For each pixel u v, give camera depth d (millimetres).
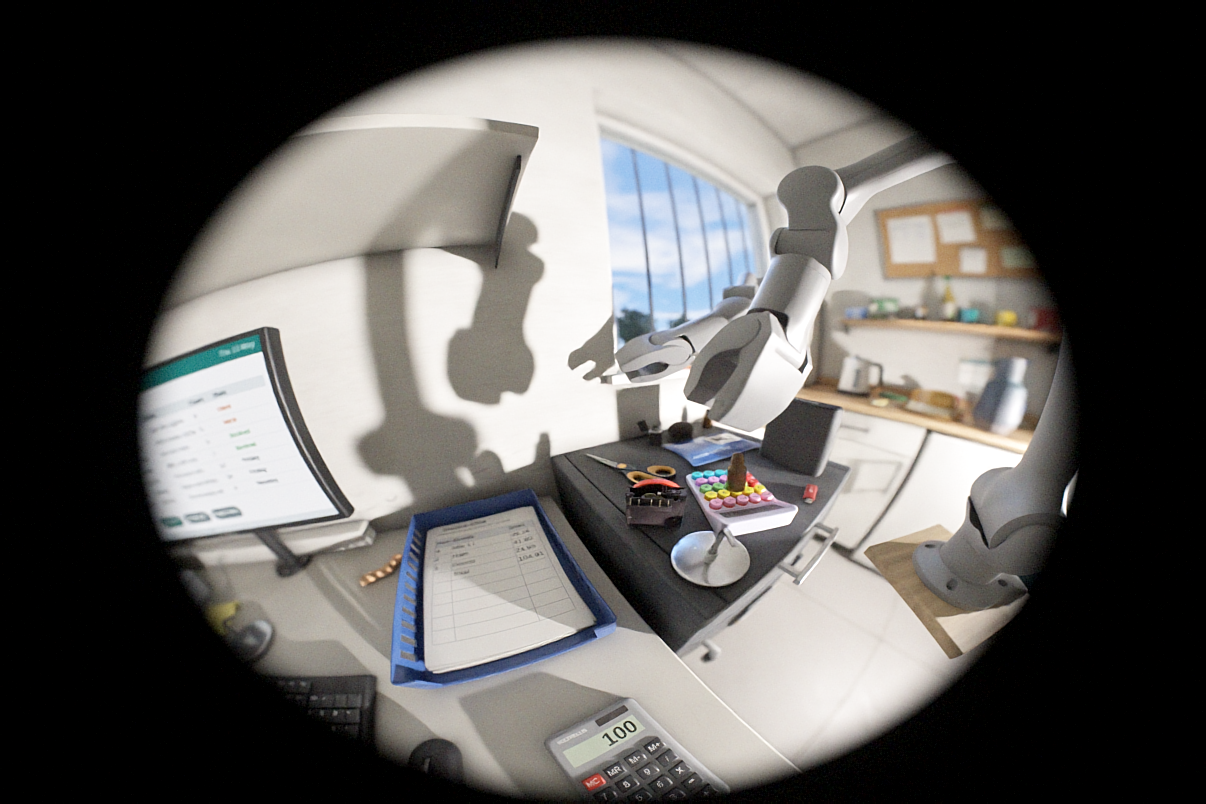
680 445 501
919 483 474
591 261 409
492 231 262
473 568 280
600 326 471
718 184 595
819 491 294
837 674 259
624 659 165
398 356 311
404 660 109
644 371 429
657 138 376
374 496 343
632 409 578
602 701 113
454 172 117
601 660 165
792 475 353
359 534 295
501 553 318
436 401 368
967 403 472
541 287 387
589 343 473
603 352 494
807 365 183
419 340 321
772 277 165
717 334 212
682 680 131
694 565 197
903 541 141
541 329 418
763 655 424
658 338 396
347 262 205
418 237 222
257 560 162
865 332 860
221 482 101
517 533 369
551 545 367
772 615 578
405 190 119
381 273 244
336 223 120
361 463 319
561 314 425
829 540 246
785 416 375
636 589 270
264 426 139
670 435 577
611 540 297
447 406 380
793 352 175
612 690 126
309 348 221
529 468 497
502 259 334
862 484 686
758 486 309
